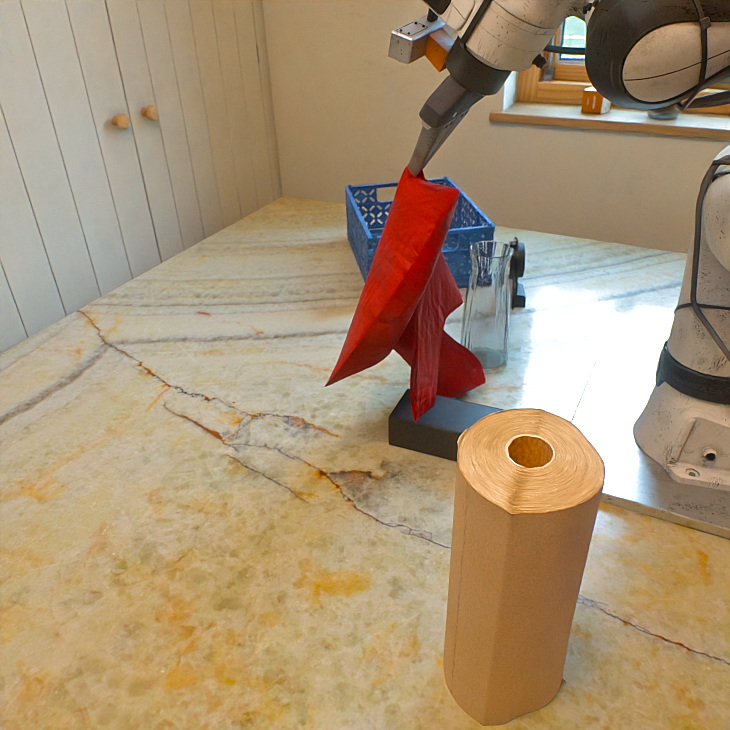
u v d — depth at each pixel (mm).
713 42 457
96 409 1019
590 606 681
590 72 507
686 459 815
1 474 896
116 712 604
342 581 723
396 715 592
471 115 1684
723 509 766
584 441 492
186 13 1532
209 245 1574
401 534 778
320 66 1800
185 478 876
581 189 1654
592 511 456
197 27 1575
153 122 1516
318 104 1862
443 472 866
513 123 1646
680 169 1525
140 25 1419
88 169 1379
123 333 1222
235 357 1133
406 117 1765
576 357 1089
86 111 1342
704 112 1561
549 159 1652
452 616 556
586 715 584
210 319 1254
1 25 1136
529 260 1425
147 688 623
